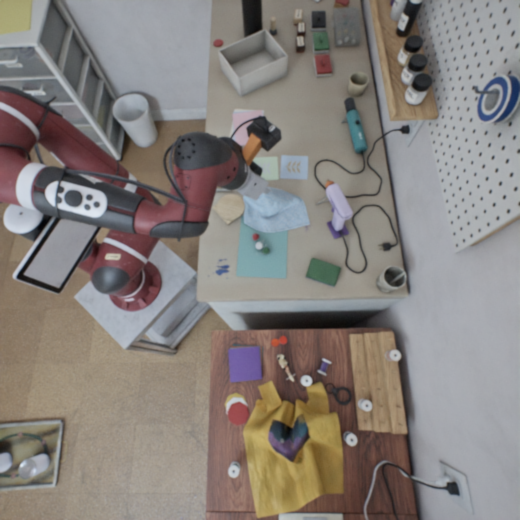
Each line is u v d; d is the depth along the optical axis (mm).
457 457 732
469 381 681
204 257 1003
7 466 1627
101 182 607
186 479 1597
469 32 599
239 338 1077
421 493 915
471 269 665
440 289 788
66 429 1696
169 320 1600
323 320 1384
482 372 638
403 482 926
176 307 1619
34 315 1901
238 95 1200
